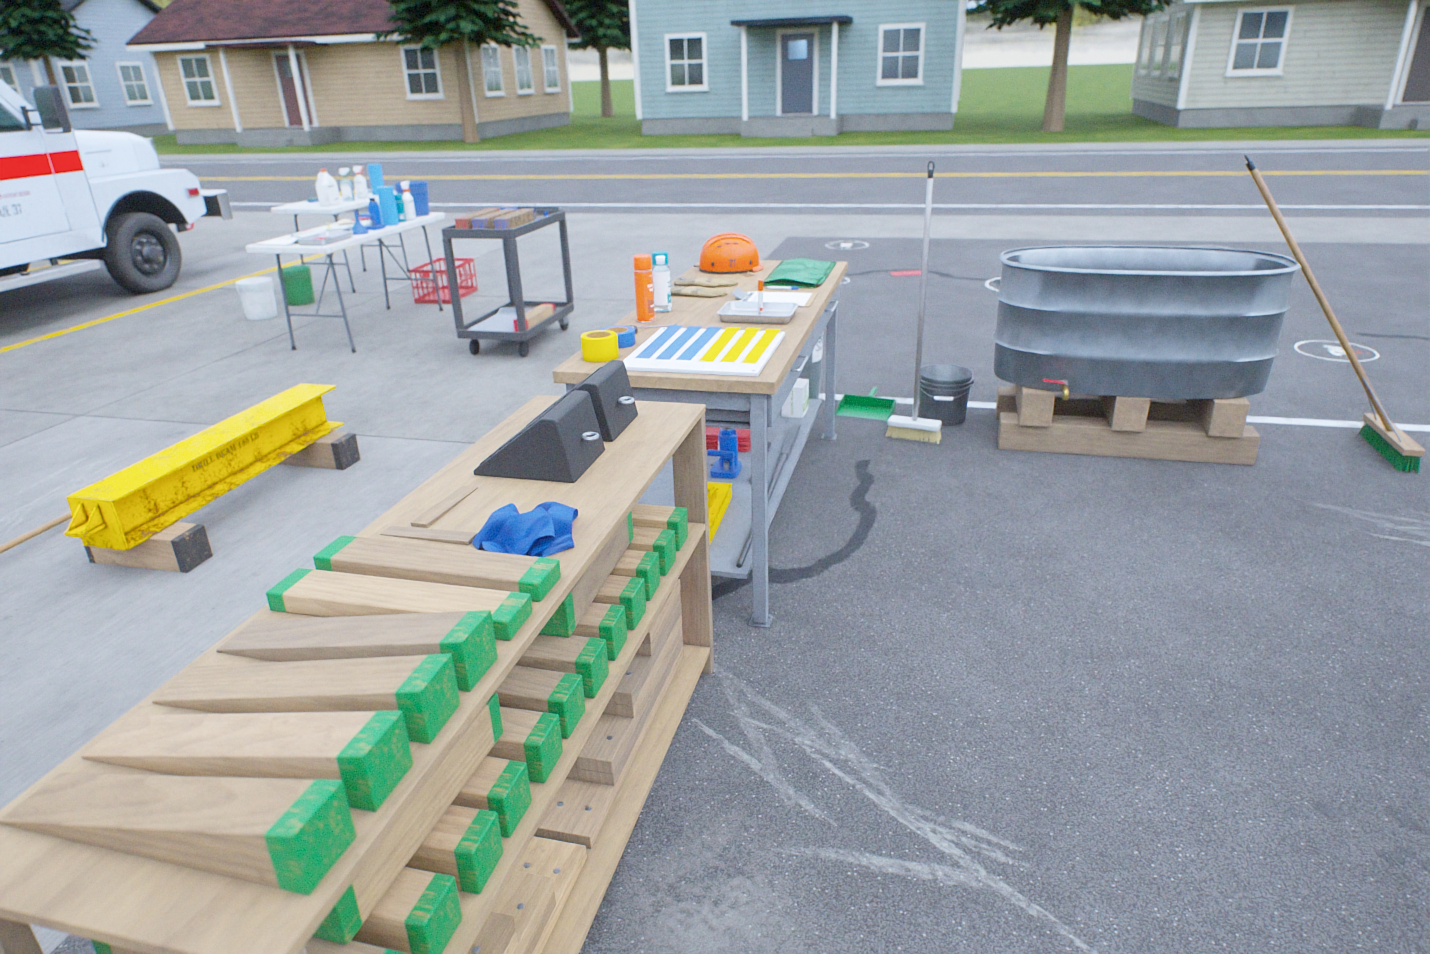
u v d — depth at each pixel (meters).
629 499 1.944
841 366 5.613
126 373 5.955
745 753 2.467
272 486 4.206
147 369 6.025
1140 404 4.062
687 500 2.566
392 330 6.766
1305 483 3.894
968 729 2.527
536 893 1.804
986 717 2.571
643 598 2.139
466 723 1.300
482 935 1.631
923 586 3.225
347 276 8.702
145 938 0.977
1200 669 2.741
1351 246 8.520
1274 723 2.511
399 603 1.514
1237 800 2.257
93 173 7.933
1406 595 3.075
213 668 1.404
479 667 1.371
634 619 2.087
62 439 4.861
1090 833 2.175
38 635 3.112
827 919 1.979
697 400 2.770
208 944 0.968
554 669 1.864
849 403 4.968
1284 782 2.307
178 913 1.005
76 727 2.656
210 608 3.239
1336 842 2.128
